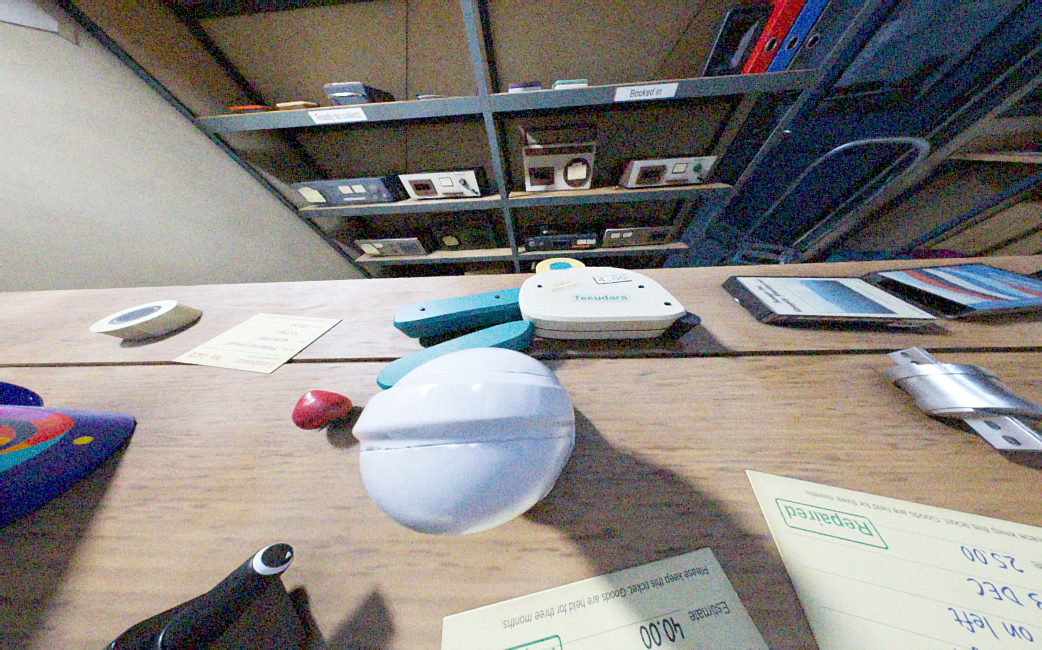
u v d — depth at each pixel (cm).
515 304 15.7
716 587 7.1
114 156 58.2
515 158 106.3
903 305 15.4
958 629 6.3
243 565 6.0
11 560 8.6
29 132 48.6
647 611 6.8
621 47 76.2
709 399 12.1
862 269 21.7
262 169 89.1
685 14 70.2
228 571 8.0
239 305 22.6
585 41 75.1
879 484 9.0
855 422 10.8
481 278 24.3
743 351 14.6
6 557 8.6
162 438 12.0
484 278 24.3
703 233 109.0
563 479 9.7
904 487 8.8
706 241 226.2
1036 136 97.0
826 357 13.9
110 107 57.9
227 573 8.0
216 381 15.0
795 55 61.1
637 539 8.1
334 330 18.6
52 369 16.7
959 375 10.1
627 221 121.4
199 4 68.6
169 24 67.8
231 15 70.3
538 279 17.4
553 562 7.8
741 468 9.6
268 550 6.4
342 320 19.6
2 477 9.1
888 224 138.1
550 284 16.6
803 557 7.5
